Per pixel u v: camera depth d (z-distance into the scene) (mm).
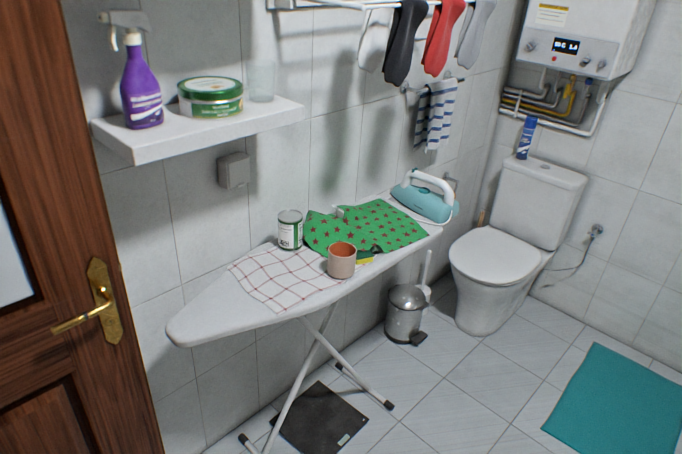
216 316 1179
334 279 1331
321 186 1644
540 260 2203
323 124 1524
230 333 1152
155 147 912
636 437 1915
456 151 2273
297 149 1484
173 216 1250
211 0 1083
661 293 2185
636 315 2302
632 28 1717
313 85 1422
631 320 2328
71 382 1041
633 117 2020
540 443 1882
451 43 1866
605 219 2251
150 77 935
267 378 1888
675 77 1866
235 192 1372
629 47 1787
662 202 2053
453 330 2415
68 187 858
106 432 1164
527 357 2281
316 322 1983
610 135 2109
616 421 1981
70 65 779
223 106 1022
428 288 2474
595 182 2225
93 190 894
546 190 2221
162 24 1025
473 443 1868
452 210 1659
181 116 1039
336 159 1643
